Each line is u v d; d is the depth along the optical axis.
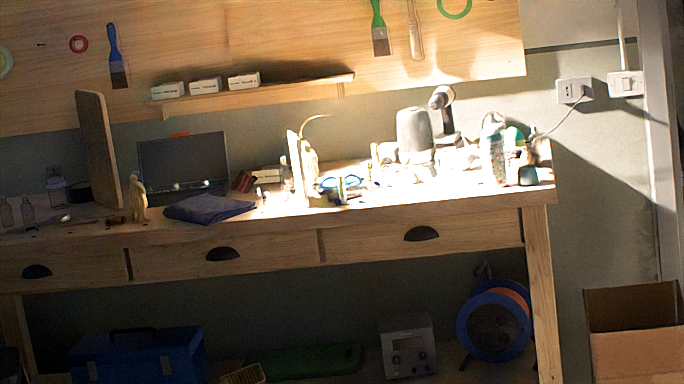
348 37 4.452
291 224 3.997
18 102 4.649
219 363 4.750
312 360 4.576
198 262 4.123
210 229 4.032
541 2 4.379
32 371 4.847
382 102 4.527
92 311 4.849
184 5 4.492
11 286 4.223
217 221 4.003
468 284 4.649
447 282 4.656
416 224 4.008
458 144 4.380
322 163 4.581
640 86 4.397
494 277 4.631
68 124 4.647
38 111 4.648
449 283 4.656
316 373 4.484
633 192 4.497
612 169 4.487
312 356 4.612
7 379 3.707
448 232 4.003
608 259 4.566
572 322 4.637
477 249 4.019
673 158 4.451
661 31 4.351
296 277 4.719
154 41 4.536
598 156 4.482
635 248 4.544
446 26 4.403
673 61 6.363
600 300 4.375
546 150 4.310
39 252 4.121
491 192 3.910
